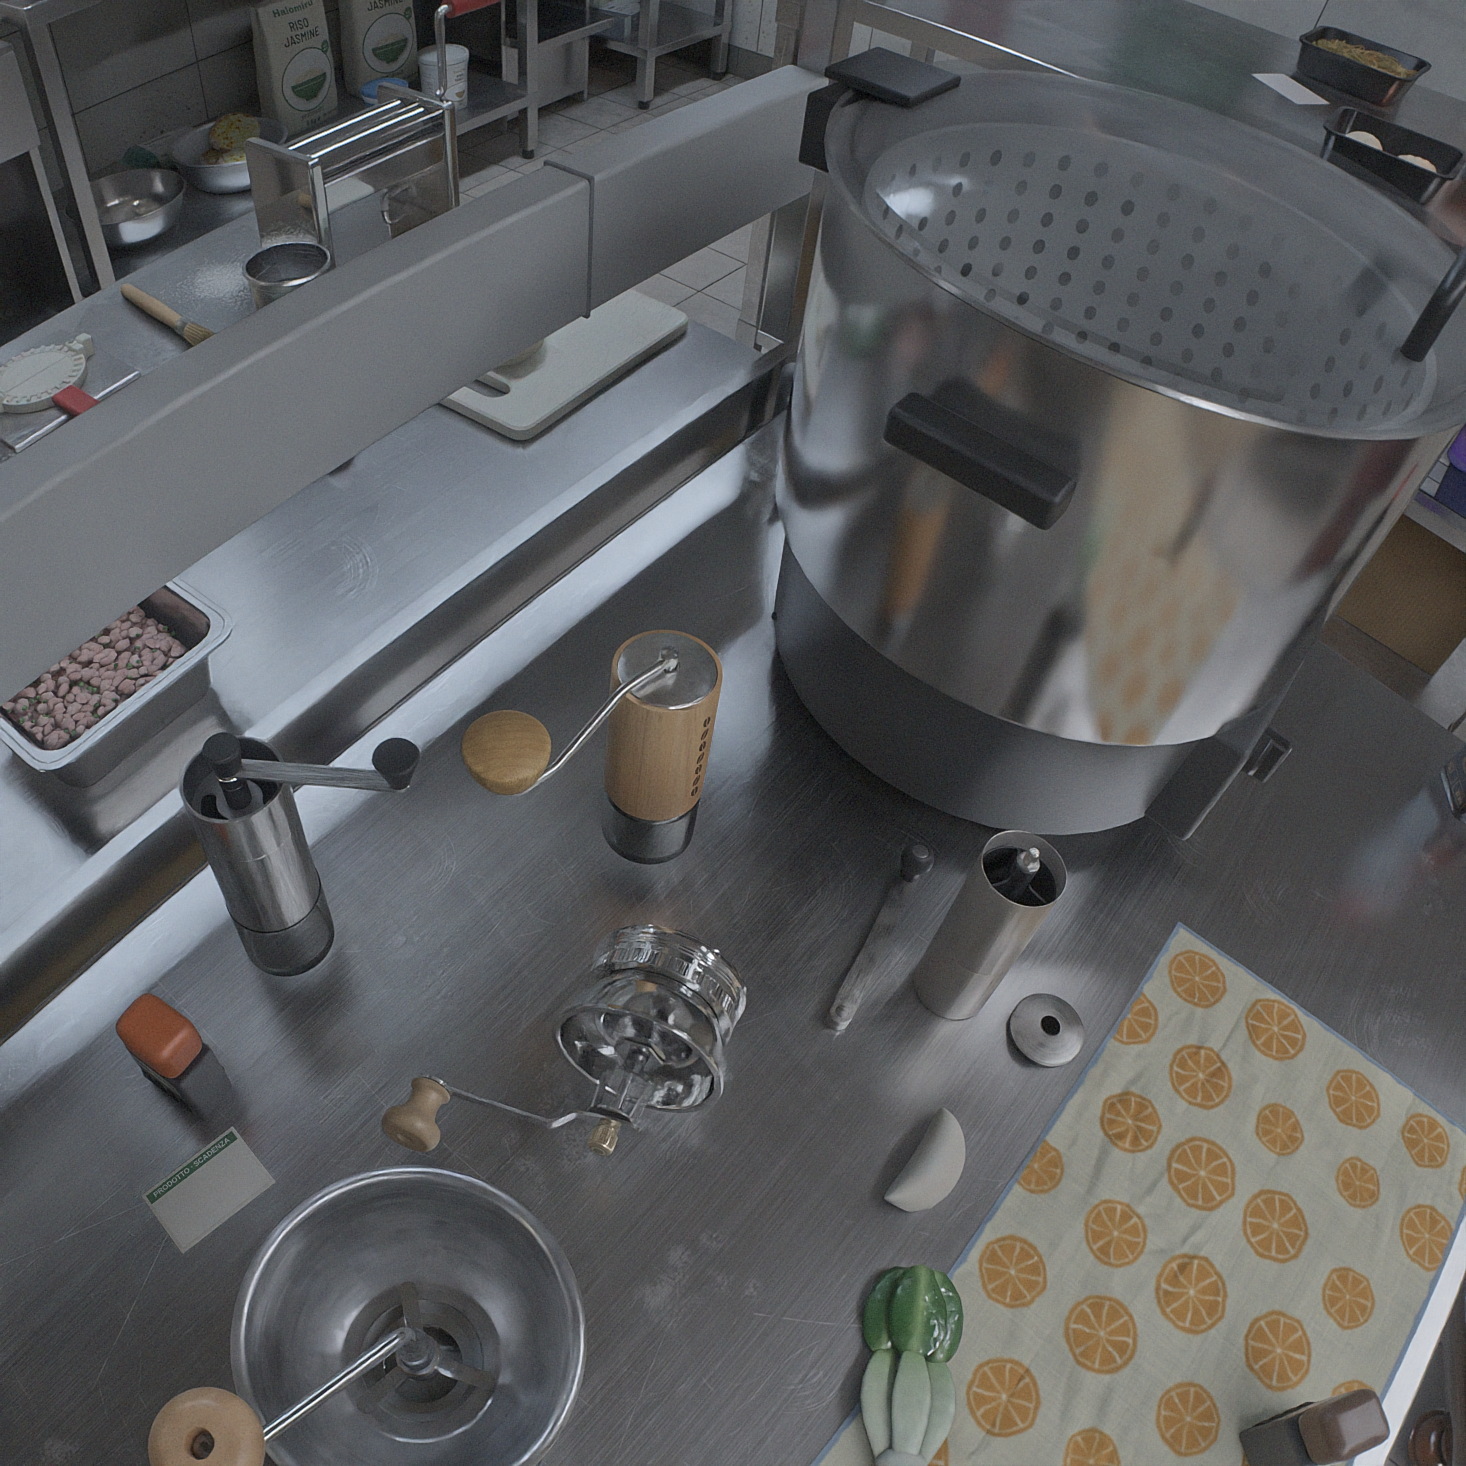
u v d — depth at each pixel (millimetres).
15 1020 706
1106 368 425
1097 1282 599
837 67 541
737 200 769
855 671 684
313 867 640
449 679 806
